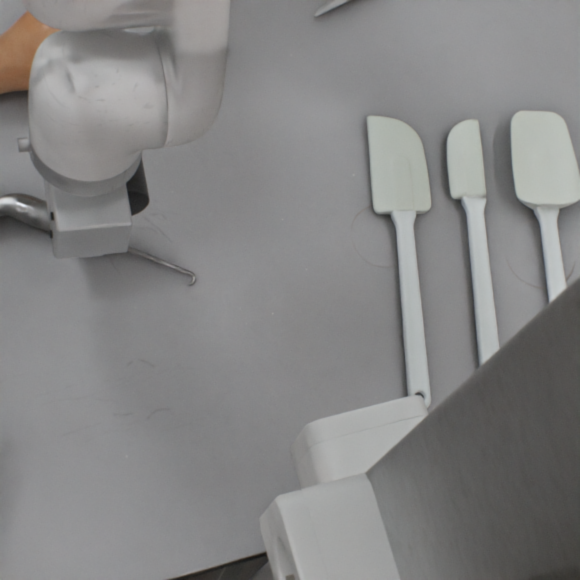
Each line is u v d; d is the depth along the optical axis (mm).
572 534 334
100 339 937
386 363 968
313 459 640
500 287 1005
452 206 1023
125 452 911
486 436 381
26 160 977
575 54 1094
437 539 454
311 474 653
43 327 933
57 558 878
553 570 353
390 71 1058
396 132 1030
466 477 408
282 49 1048
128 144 772
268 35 1050
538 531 357
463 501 416
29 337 929
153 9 705
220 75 760
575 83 1084
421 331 973
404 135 1030
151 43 764
